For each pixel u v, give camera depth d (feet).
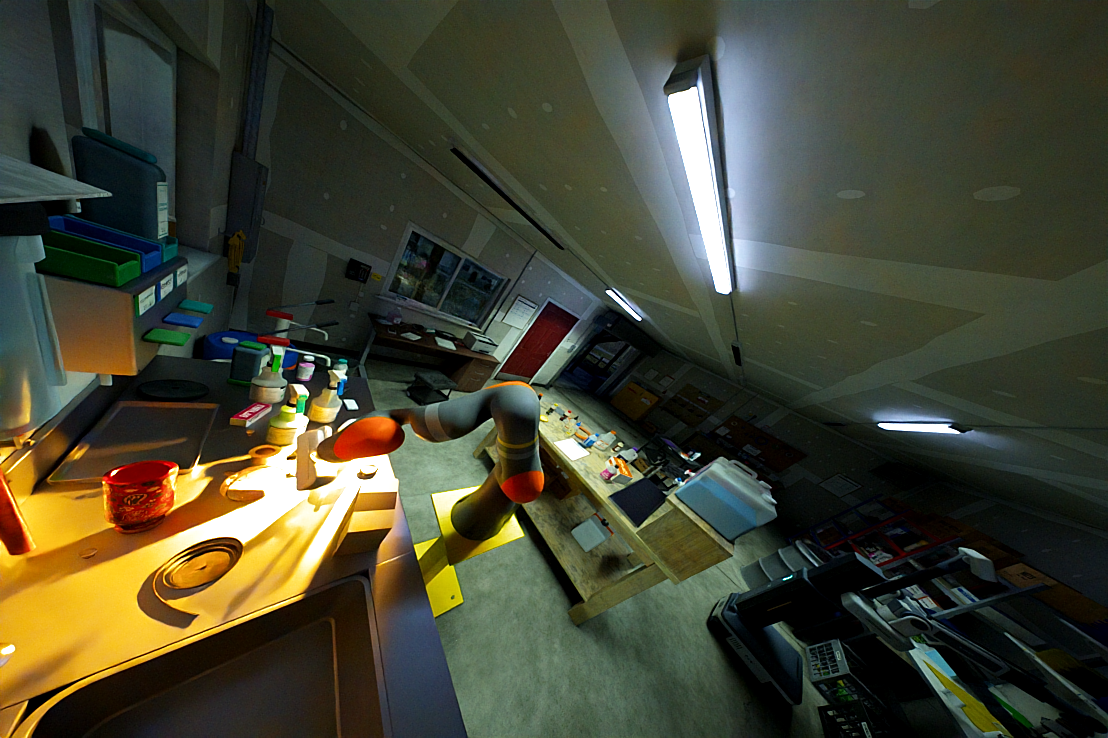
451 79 3.255
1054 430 3.768
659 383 23.293
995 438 5.080
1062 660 4.972
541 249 10.033
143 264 1.461
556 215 5.822
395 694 1.630
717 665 5.602
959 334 2.927
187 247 3.966
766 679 5.511
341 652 2.066
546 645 4.388
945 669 5.307
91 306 1.264
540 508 6.433
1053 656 5.133
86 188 0.725
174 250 1.787
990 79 1.240
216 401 2.814
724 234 3.270
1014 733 3.834
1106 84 1.104
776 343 6.388
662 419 22.705
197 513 1.936
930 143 1.559
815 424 16.425
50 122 1.337
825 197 2.213
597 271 8.779
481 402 2.114
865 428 10.692
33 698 1.148
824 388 8.065
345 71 4.491
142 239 1.576
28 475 1.586
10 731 1.068
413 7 2.528
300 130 5.554
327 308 8.210
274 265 6.868
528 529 6.426
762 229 2.953
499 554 5.456
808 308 4.064
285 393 3.383
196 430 2.442
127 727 1.502
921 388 4.672
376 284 8.430
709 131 2.103
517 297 11.684
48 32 1.238
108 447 2.020
